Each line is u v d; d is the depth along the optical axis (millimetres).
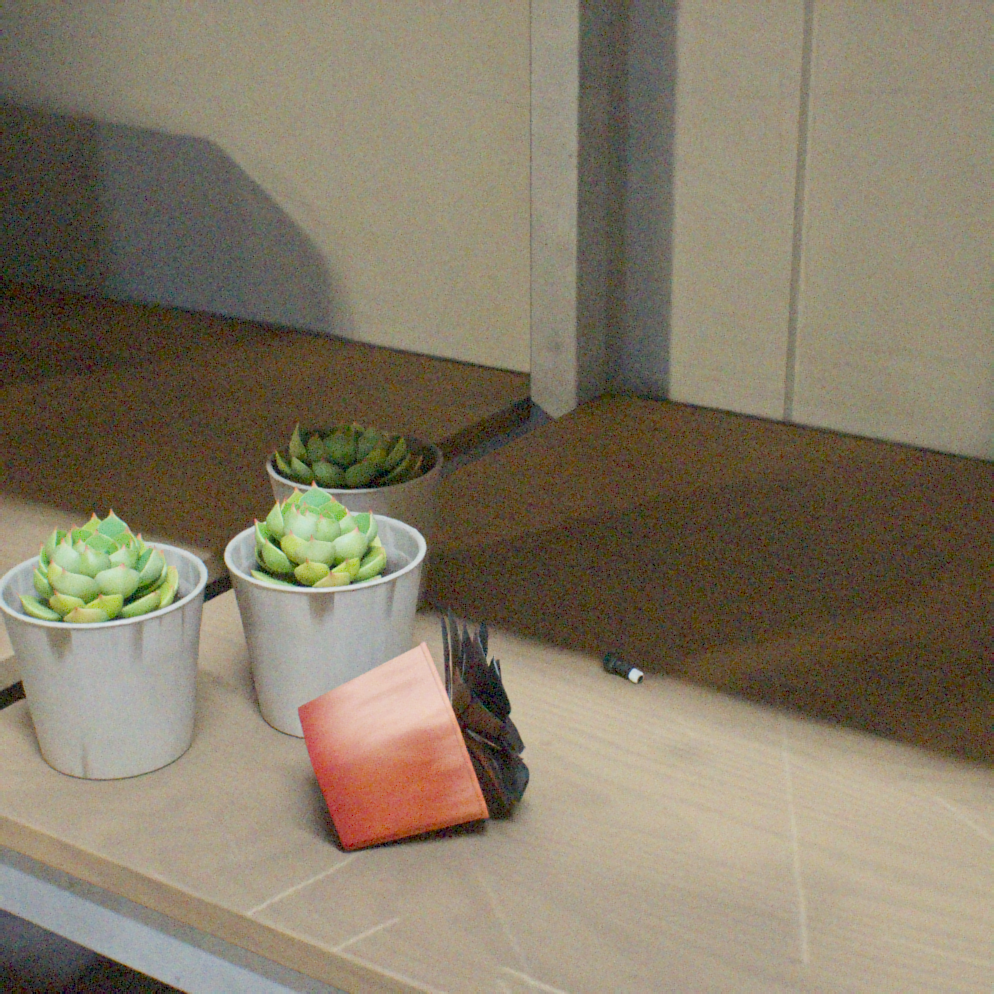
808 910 673
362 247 1392
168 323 1444
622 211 1252
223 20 1398
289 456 921
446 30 1286
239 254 1466
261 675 797
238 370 1322
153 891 701
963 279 1130
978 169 1102
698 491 1083
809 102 1155
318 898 683
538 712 822
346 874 698
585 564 981
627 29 1206
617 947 652
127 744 760
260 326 1478
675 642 889
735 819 734
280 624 772
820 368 1205
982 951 647
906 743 791
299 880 694
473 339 1360
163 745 771
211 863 706
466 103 1296
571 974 637
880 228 1150
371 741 692
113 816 739
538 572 971
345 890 688
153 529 1033
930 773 767
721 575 965
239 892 687
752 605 929
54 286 1602
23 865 755
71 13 1486
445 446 1180
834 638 891
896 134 1124
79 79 1505
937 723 808
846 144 1145
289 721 798
